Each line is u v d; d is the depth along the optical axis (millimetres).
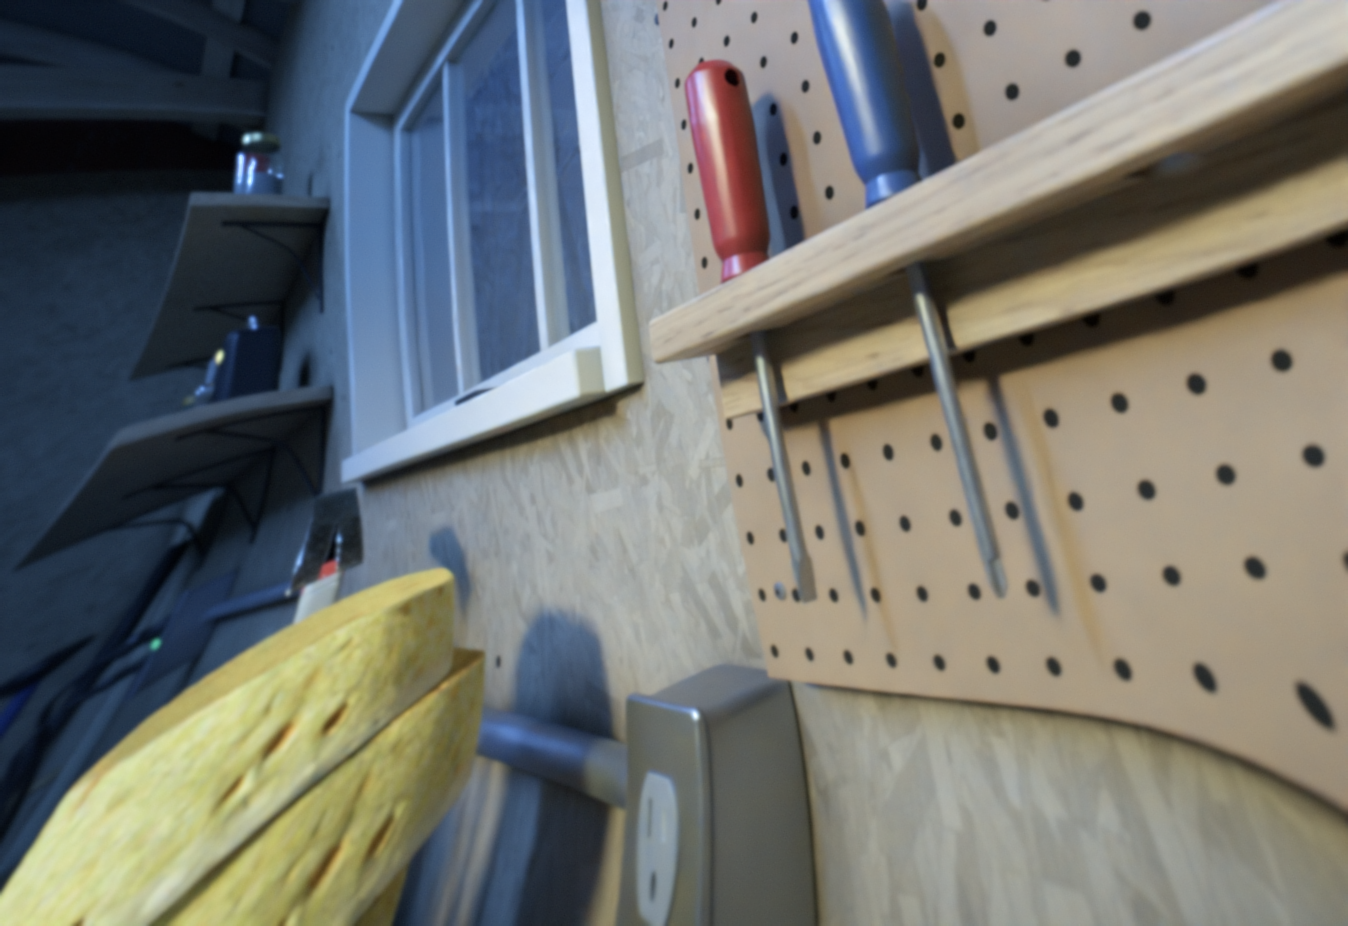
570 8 577
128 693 1561
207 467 1595
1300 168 175
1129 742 228
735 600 378
